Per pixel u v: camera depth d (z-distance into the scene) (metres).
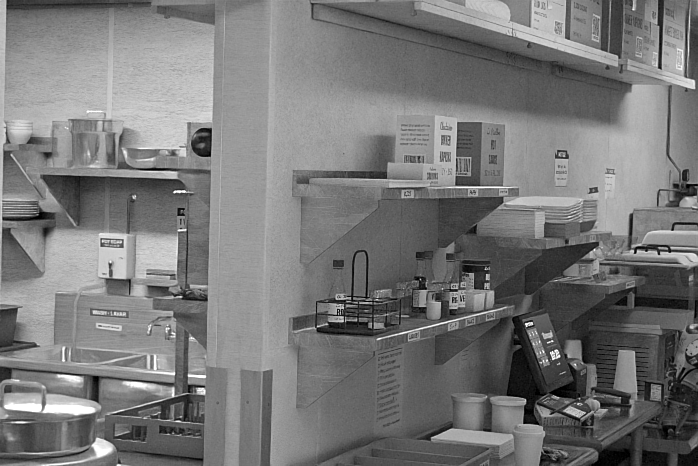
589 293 5.740
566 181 6.095
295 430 3.868
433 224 4.726
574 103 6.164
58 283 7.092
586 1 5.258
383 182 3.736
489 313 4.511
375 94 4.256
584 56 5.117
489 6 4.484
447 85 4.788
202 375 6.129
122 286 6.959
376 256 4.314
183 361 5.062
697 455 7.026
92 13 6.980
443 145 4.247
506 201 5.395
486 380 5.271
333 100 3.998
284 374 3.795
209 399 3.733
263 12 3.648
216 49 3.700
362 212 3.780
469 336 4.737
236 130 3.688
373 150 4.261
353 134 4.128
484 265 4.682
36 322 7.146
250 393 3.690
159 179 6.869
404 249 4.510
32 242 7.019
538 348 5.232
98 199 6.996
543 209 4.916
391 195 3.764
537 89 5.683
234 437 3.714
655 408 5.452
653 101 7.498
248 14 3.667
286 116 3.746
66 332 6.974
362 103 4.175
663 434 5.692
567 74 5.962
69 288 7.070
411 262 4.568
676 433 5.721
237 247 3.696
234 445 3.714
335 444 4.103
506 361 5.472
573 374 5.480
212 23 4.272
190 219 5.040
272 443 3.749
